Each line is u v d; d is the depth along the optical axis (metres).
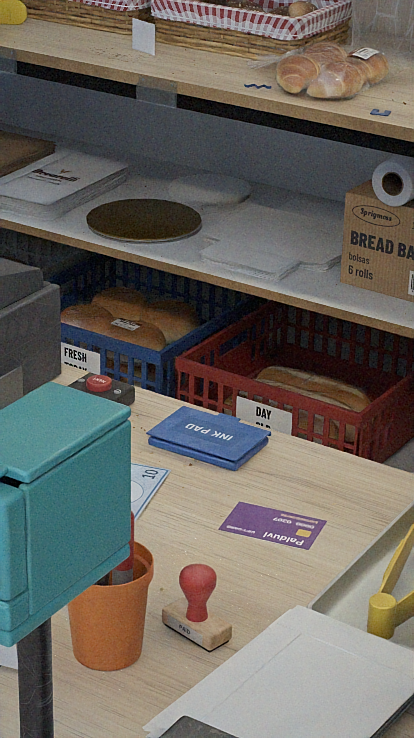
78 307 3.299
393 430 2.996
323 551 1.420
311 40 2.889
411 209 2.741
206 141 3.391
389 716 1.172
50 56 2.894
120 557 1.021
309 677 1.209
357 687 1.199
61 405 0.986
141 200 3.203
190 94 2.758
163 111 3.423
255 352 3.310
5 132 3.499
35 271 1.650
